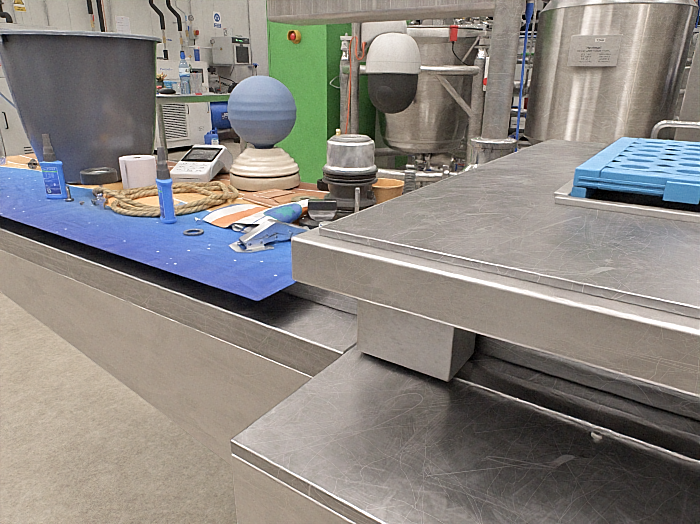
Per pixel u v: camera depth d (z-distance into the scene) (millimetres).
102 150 967
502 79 898
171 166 1203
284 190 971
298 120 3481
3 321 2293
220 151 1072
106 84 922
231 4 8267
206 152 1070
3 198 885
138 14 6993
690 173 427
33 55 871
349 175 769
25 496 1353
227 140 8485
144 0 7023
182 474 1434
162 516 1298
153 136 1067
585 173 426
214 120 7775
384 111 2557
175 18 7476
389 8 1051
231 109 920
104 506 1325
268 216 705
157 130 6761
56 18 6145
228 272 570
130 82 954
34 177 1061
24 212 799
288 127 945
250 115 904
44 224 739
